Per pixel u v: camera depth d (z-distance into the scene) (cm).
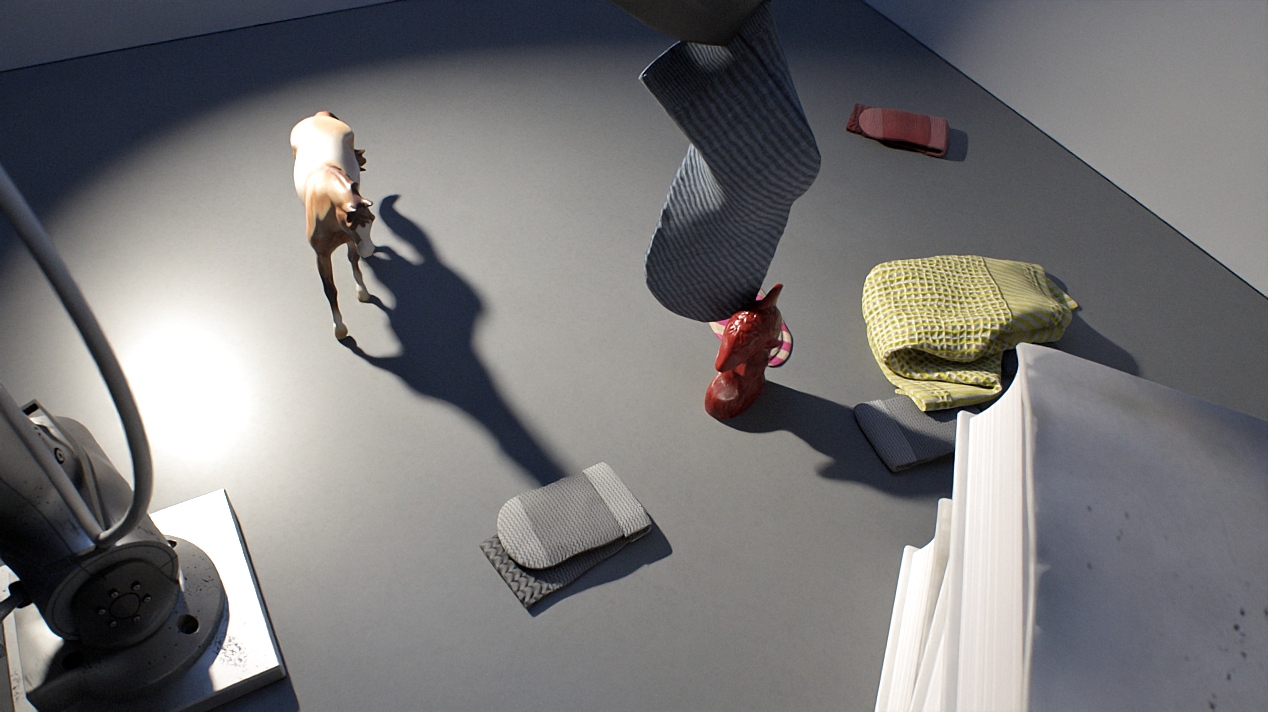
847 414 73.8
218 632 55.5
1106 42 94.8
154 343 72.7
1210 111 87.6
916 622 59.5
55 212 82.0
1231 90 85.2
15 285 75.6
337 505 64.2
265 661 54.6
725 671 58.4
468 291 79.6
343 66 102.0
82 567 43.3
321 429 68.5
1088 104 98.9
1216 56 85.4
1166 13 88.3
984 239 90.7
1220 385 79.7
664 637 59.6
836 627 61.1
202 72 99.0
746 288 68.3
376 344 74.6
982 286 79.4
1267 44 81.2
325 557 61.4
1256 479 44.8
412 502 64.9
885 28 118.9
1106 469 43.1
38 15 94.3
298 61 102.0
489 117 97.6
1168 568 40.1
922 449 70.0
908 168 97.8
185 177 86.8
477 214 86.7
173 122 92.5
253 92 97.2
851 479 69.5
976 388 73.9
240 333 74.2
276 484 64.9
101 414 67.6
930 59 114.3
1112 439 44.5
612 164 93.8
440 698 55.7
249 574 58.3
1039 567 38.2
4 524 42.9
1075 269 88.7
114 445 65.9
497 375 73.5
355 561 61.4
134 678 52.0
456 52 105.9
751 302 68.3
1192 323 84.9
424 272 80.8
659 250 67.9
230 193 85.8
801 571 63.8
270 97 96.8
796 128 53.1
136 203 83.8
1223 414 47.4
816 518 66.8
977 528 47.0
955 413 72.7
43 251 25.4
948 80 111.2
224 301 76.4
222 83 97.9
